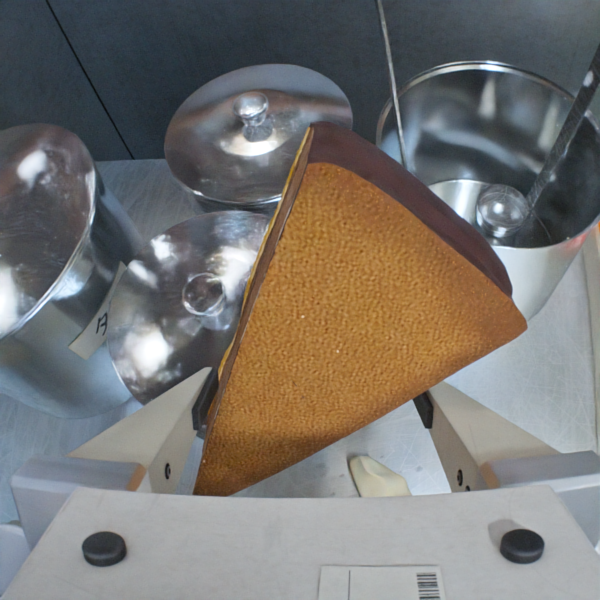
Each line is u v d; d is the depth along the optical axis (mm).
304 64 496
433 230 120
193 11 445
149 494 76
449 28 429
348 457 330
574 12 379
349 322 127
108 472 90
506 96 320
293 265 120
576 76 445
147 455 103
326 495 321
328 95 319
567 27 396
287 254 119
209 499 76
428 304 123
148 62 509
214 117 319
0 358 251
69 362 288
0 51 384
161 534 67
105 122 586
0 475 349
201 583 57
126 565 60
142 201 442
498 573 57
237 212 289
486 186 405
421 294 122
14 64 407
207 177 301
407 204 122
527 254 250
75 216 258
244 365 136
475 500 73
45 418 365
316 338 130
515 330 125
